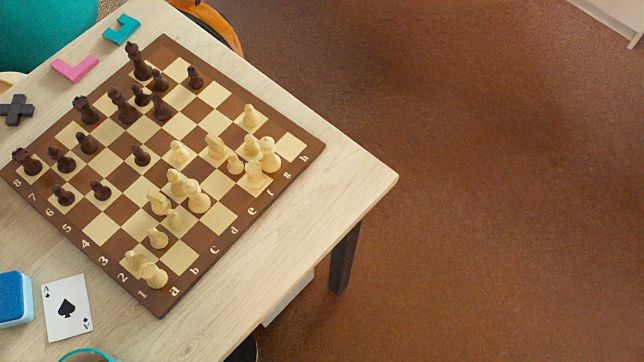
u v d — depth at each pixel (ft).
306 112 2.967
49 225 2.708
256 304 2.529
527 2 6.460
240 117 2.909
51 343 2.464
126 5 3.305
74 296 2.548
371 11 6.423
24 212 2.739
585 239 5.200
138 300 2.503
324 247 2.641
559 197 5.388
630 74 6.012
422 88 5.953
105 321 2.506
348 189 2.770
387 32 6.288
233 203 2.699
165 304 2.493
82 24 5.720
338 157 2.848
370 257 5.153
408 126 5.754
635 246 5.161
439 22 6.340
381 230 5.266
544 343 4.801
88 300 2.546
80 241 2.626
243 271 2.596
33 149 2.843
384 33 6.283
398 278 5.065
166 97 2.968
